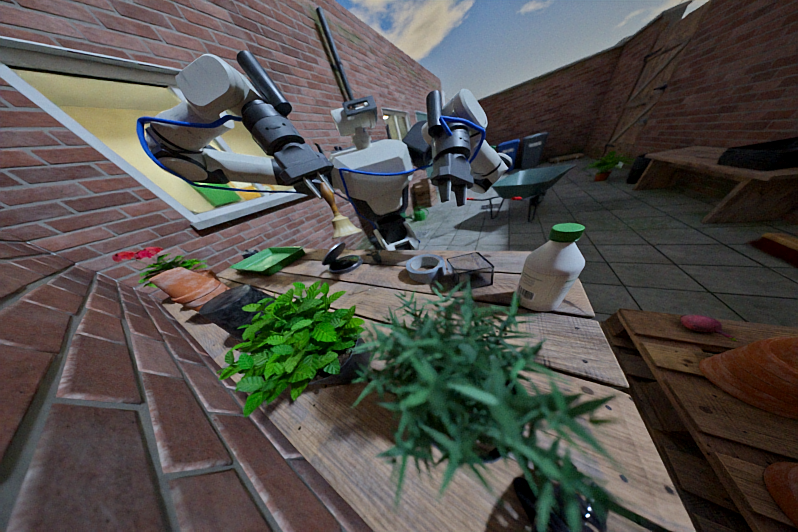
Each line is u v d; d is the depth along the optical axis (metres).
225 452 0.183
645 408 0.561
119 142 1.818
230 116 0.331
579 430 0.064
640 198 1.927
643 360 0.662
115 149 1.803
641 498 0.147
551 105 4.110
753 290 0.881
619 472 0.160
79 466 0.114
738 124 1.492
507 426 0.059
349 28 1.952
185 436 0.177
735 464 0.382
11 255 0.454
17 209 0.694
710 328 0.562
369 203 0.630
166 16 0.942
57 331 0.240
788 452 0.379
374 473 0.197
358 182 0.547
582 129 4.202
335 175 0.544
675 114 2.073
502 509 0.159
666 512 0.140
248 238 1.347
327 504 0.187
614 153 2.443
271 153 0.367
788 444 0.387
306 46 1.578
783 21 1.303
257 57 1.289
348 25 1.941
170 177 2.118
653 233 1.407
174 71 0.992
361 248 2.487
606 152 3.477
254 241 1.382
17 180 0.690
